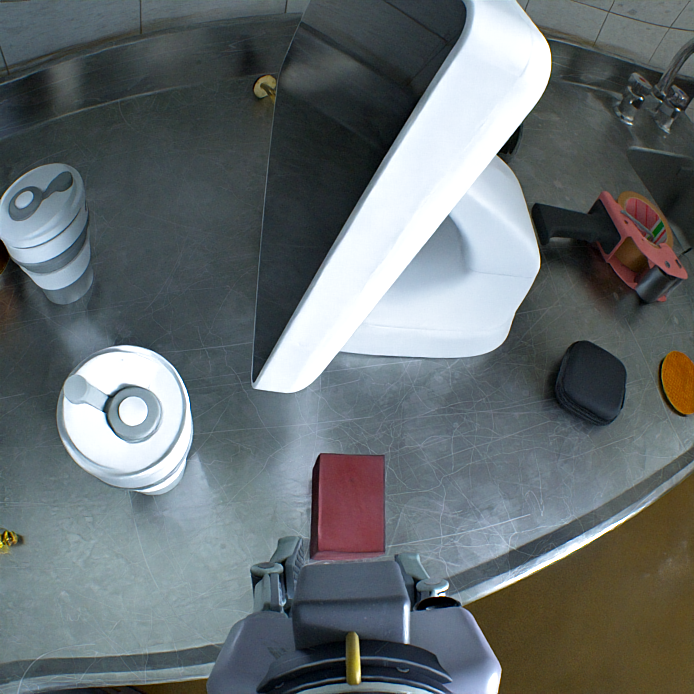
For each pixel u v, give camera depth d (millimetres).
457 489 458
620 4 676
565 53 749
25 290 483
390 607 131
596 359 504
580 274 594
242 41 613
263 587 209
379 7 215
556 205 641
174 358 476
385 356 507
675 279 545
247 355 488
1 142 575
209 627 376
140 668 342
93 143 584
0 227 371
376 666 119
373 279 244
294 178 330
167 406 329
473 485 462
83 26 516
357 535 379
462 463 470
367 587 142
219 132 613
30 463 409
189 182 570
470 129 165
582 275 593
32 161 563
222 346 488
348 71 248
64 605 358
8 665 317
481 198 392
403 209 202
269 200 411
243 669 127
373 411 481
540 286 574
